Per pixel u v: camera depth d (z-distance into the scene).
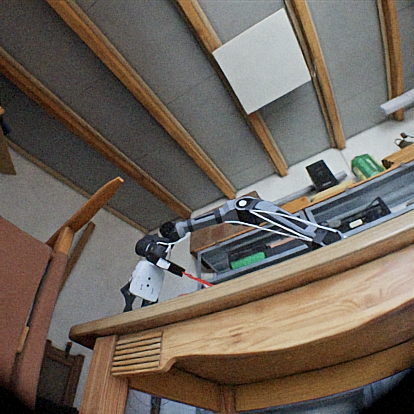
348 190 1.884
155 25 1.817
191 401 0.732
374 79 2.292
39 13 1.644
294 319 0.413
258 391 0.842
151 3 1.705
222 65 1.933
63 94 2.120
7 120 2.222
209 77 2.157
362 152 2.572
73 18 1.609
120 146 2.591
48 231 2.407
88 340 0.635
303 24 1.787
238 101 2.313
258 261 1.917
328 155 2.832
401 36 1.986
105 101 2.216
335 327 0.368
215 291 0.493
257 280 0.460
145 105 2.155
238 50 1.864
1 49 1.748
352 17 1.867
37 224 2.334
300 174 2.876
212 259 2.418
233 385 0.902
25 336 0.379
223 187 3.034
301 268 0.429
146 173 2.888
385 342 0.674
